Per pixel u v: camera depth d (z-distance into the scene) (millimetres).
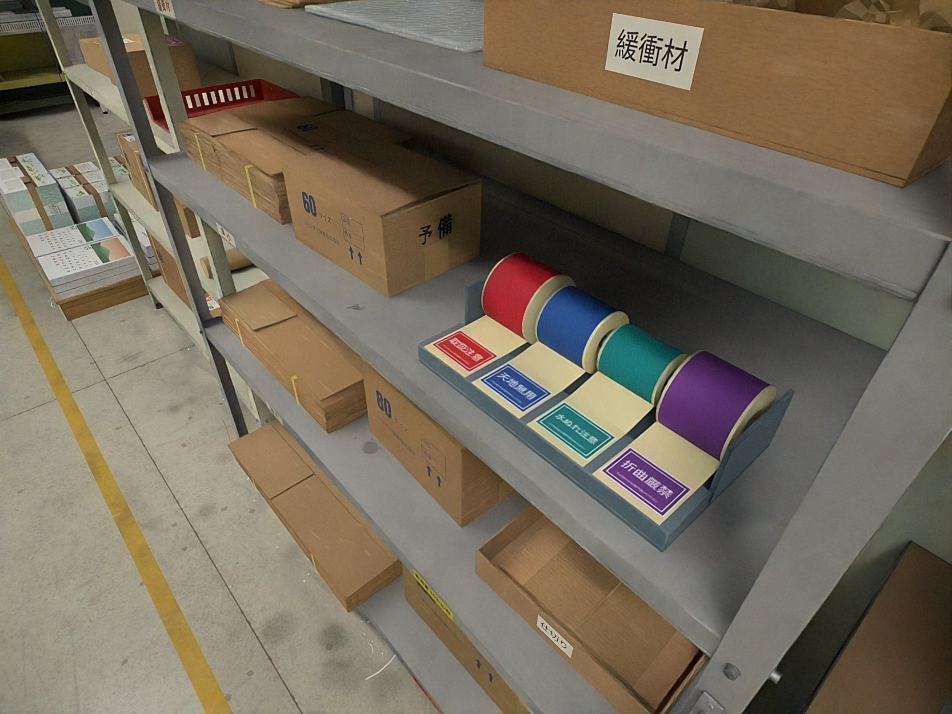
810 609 399
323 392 1263
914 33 276
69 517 1847
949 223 271
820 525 366
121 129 4822
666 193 358
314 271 952
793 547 389
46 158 4286
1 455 2045
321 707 1427
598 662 851
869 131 305
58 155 4337
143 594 1649
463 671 1382
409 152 1005
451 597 1000
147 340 2576
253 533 1810
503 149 1223
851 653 757
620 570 559
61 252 2741
